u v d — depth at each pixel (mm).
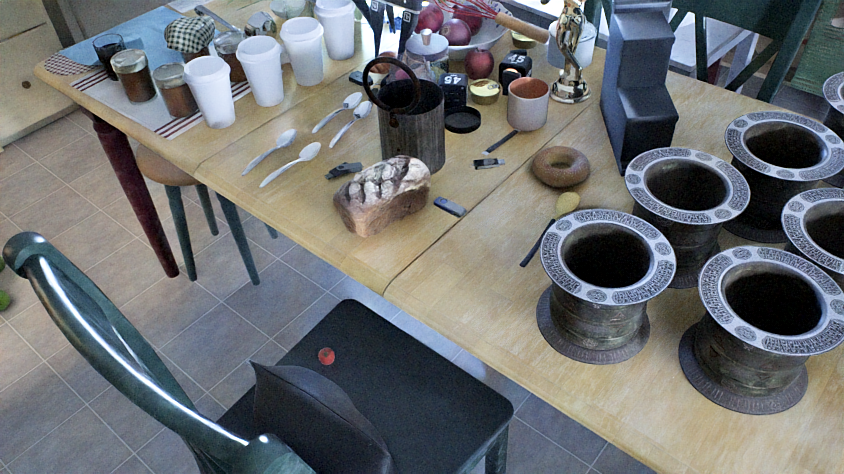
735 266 897
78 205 2434
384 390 1297
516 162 1292
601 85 1466
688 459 857
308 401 1008
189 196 2443
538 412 1767
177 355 1946
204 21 1533
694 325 999
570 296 920
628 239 960
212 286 2129
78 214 2399
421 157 1236
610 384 939
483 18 1635
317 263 2180
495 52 1583
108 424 1796
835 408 898
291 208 1227
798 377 923
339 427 972
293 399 1026
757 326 969
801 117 1120
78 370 1924
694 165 1058
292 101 1474
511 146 1328
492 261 1113
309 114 1436
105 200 2447
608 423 901
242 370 1900
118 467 1708
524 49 1477
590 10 1576
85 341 748
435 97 1260
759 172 1031
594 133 1346
